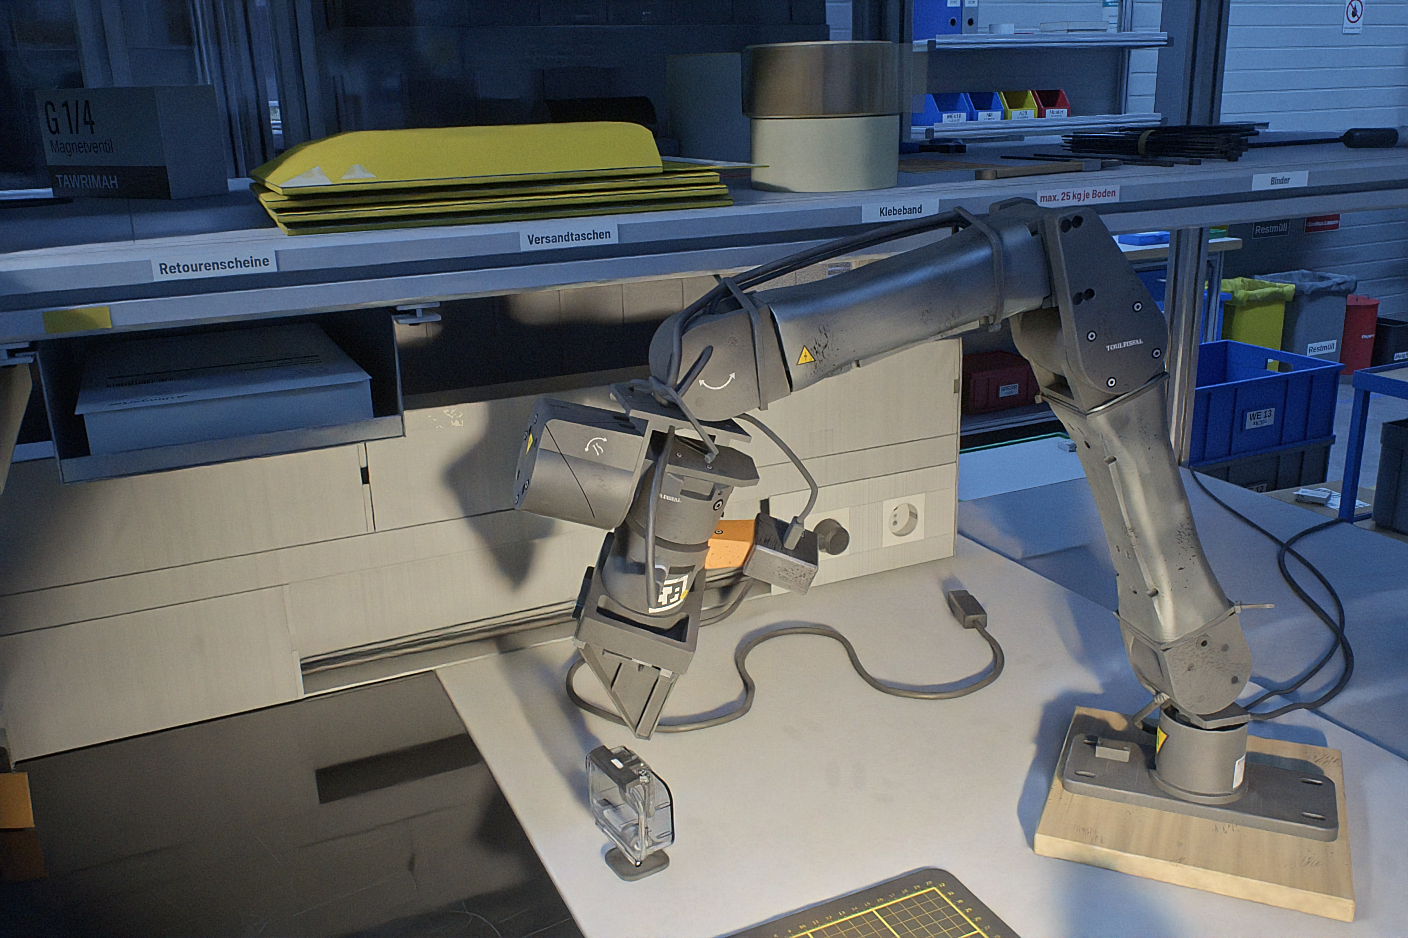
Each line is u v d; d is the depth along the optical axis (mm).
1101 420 770
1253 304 5721
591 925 812
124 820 947
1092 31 5103
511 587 1256
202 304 636
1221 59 1639
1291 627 1240
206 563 1061
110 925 826
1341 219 6370
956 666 1156
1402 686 1116
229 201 917
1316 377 3256
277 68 1255
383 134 712
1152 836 861
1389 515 2721
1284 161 1013
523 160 716
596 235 718
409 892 852
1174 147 1068
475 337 1473
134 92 931
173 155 939
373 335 751
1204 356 3587
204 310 637
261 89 1653
